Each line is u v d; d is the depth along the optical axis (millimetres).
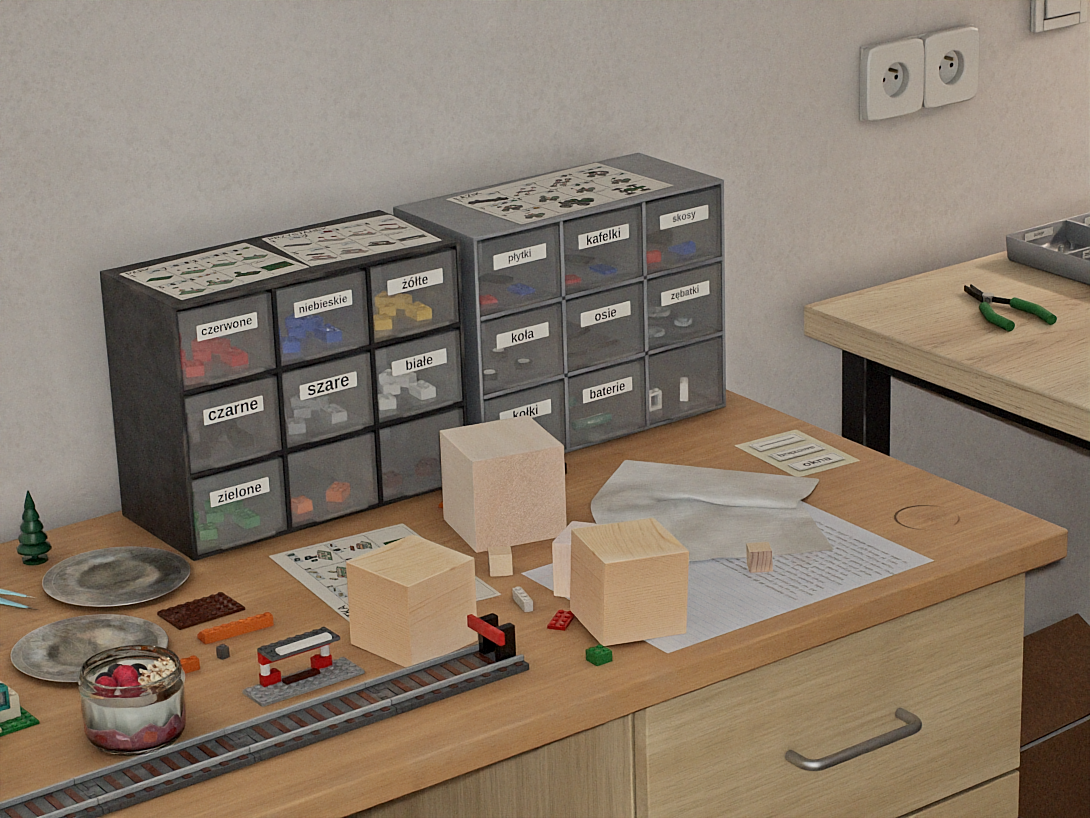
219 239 2565
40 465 2517
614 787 2299
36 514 2429
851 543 2426
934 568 2369
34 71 2407
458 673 2187
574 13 2738
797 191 2981
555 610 2311
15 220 2435
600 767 2310
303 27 2557
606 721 2171
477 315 2547
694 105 2862
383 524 2501
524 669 2201
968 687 2464
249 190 2570
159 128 2496
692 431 2702
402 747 2084
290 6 2542
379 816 2669
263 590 2370
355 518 2517
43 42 2405
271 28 2537
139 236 2513
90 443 2542
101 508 2567
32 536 2429
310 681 2190
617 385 2671
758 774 2333
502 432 2468
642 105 2821
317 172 2609
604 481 2584
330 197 2625
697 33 2838
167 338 2374
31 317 2470
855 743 2395
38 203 2444
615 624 2230
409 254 2483
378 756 2071
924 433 3202
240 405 2418
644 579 2226
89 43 2431
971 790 2507
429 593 2204
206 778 2044
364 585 2224
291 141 2582
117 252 2504
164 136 2501
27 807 2001
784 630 2263
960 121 3099
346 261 2463
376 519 2513
